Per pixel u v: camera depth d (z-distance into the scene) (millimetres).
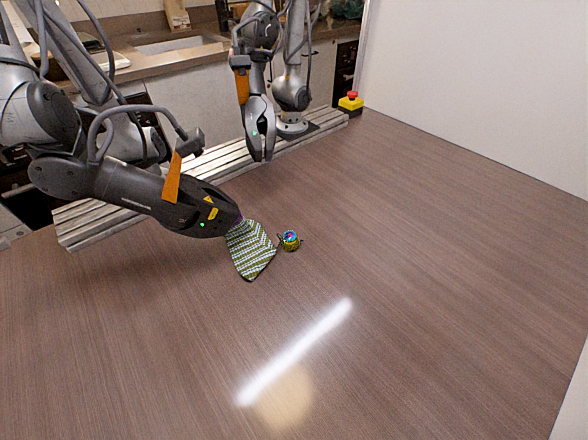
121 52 1044
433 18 699
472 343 403
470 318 431
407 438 324
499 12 592
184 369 381
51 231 571
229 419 339
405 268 500
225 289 471
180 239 553
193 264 509
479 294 461
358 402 352
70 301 455
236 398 355
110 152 509
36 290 470
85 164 313
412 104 865
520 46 593
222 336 414
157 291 469
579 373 361
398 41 801
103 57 932
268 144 529
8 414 340
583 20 501
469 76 701
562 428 314
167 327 424
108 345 404
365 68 935
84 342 407
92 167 311
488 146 748
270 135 529
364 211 609
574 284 472
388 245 539
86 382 368
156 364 385
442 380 368
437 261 511
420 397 355
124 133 491
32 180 301
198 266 506
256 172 718
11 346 401
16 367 381
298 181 689
